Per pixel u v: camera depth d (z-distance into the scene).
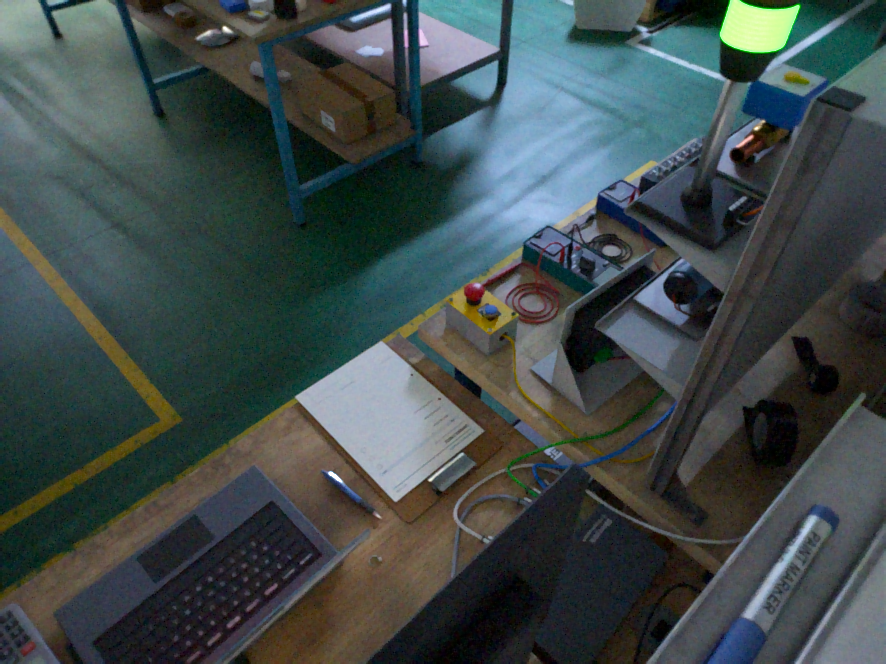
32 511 1.913
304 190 2.700
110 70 3.695
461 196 2.940
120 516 1.901
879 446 0.466
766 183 0.841
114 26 4.068
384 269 2.613
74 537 1.860
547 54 3.868
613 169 3.084
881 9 4.252
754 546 0.416
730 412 1.172
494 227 2.793
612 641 0.970
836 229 1.023
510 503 1.116
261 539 1.045
